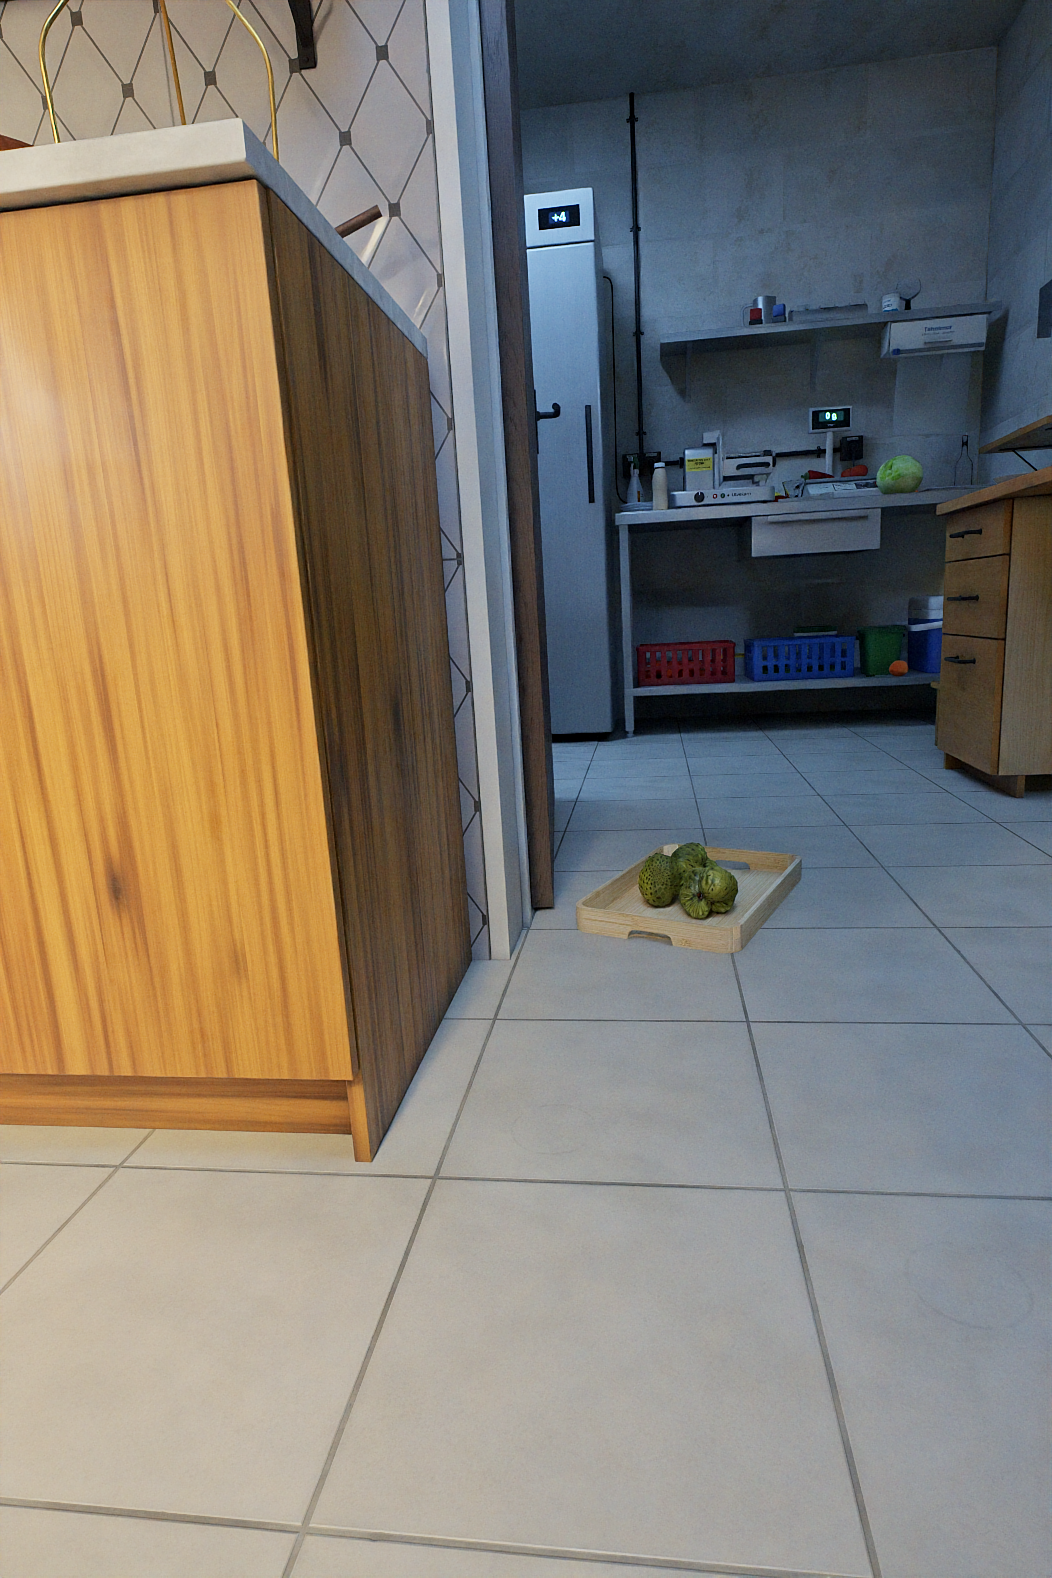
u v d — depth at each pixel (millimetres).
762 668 3698
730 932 1326
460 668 1266
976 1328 635
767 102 3555
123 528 742
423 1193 817
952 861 1719
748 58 3409
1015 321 3320
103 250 696
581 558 3333
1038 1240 716
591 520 3299
